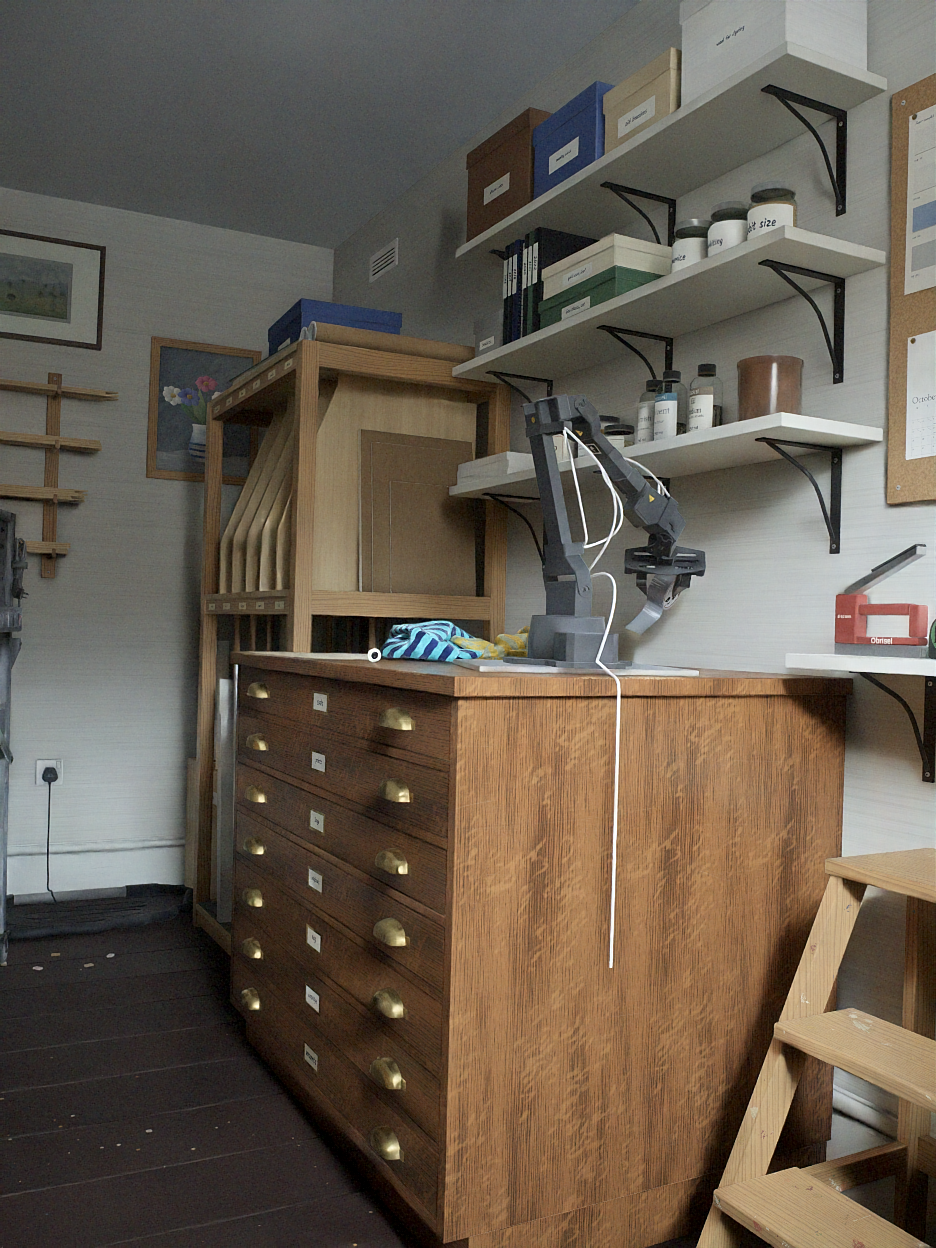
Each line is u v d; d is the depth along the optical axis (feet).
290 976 6.856
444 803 5.024
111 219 12.481
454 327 10.680
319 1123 6.711
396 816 5.491
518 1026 5.088
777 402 6.023
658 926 5.460
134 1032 8.157
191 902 11.676
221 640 13.126
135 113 10.117
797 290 6.124
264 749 7.392
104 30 8.666
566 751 5.197
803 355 6.535
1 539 9.313
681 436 6.355
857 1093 6.003
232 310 13.150
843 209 6.252
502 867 5.041
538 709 5.124
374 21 8.469
